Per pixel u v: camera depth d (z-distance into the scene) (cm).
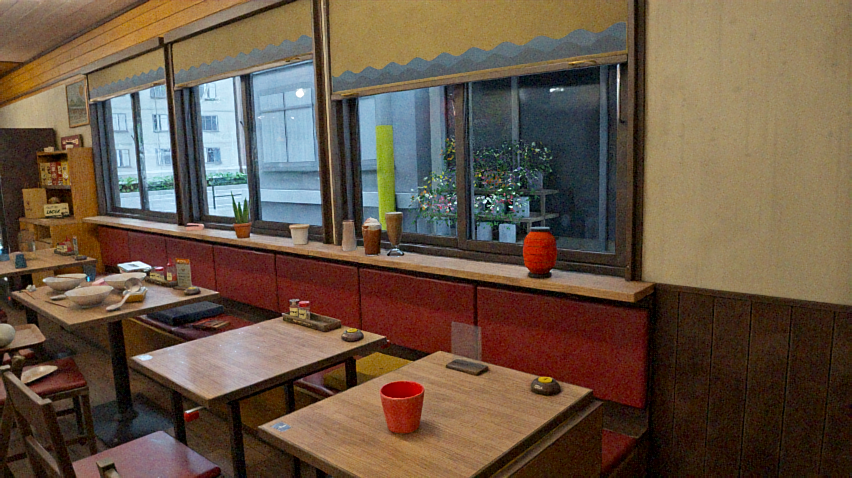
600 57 182.6
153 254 422.1
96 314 251.7
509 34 204.3
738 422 171.8
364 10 250.7
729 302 169.4
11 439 282.3
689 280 176.5
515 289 215.0
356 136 277.6
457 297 232.2
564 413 144.5
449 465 120.9
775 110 154.8
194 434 286.1
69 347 428.6
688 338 179.0
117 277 303.9
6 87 664.2
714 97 164.8
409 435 134.6
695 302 176.1
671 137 174.5
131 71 416.2
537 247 192.7
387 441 132.1
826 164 148.5
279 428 139.8
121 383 299.0
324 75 276.9
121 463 173.3
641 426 190.7
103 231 485.8
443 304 237.7
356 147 278.5
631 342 185.7
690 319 177.8
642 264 185.9
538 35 196.9
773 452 166.1
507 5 203.2
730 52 160.3
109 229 475.7
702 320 175.4
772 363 163.5
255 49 308.1
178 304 272.1
